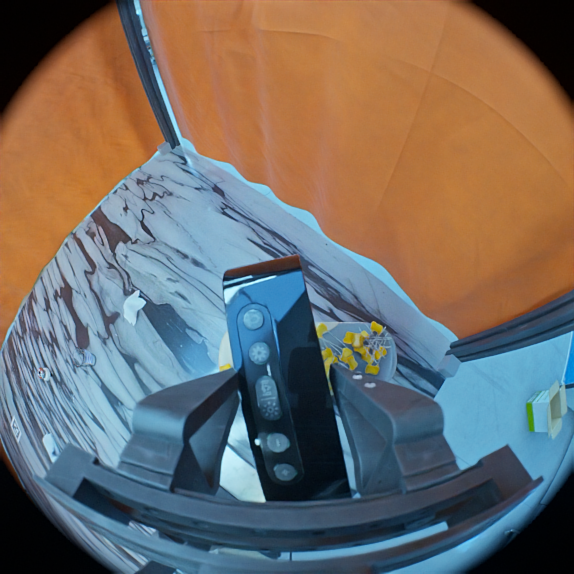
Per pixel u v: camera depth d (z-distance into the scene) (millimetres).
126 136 591
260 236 602
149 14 248
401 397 77
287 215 624
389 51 170
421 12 101
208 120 556
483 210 252
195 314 532
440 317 494
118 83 420
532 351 1150
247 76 355
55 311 529
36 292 552
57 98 284
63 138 398
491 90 133
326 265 573
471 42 100
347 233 534
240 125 485
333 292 549
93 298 545
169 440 59
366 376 107
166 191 670
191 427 66
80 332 509
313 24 195
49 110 288
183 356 498
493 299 338
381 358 256
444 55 137
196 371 487
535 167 146
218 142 630
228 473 394
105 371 476
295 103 349
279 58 273
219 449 88
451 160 252
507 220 224
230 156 658
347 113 289
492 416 1025
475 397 1086
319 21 187
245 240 598
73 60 231
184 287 555
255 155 566
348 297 545
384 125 272
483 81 132
